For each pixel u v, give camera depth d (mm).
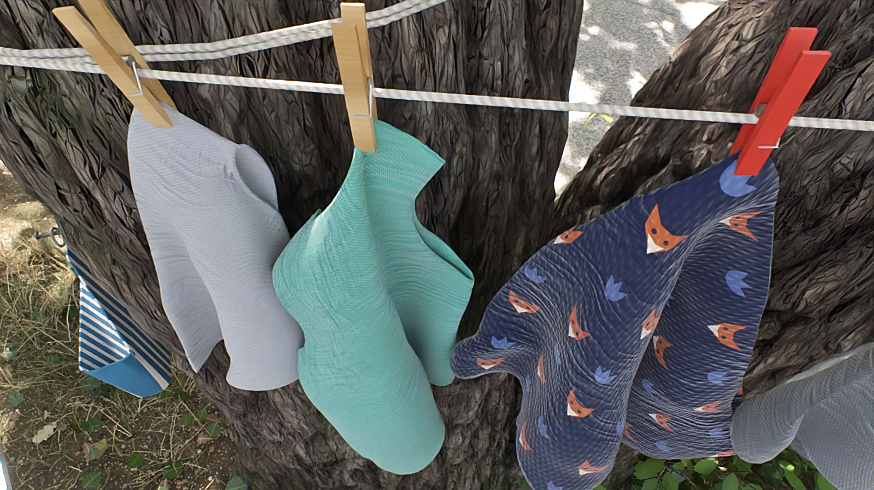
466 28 412
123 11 330
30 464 1450
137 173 315
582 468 400
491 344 430
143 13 328
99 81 359
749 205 268
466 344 447
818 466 407
